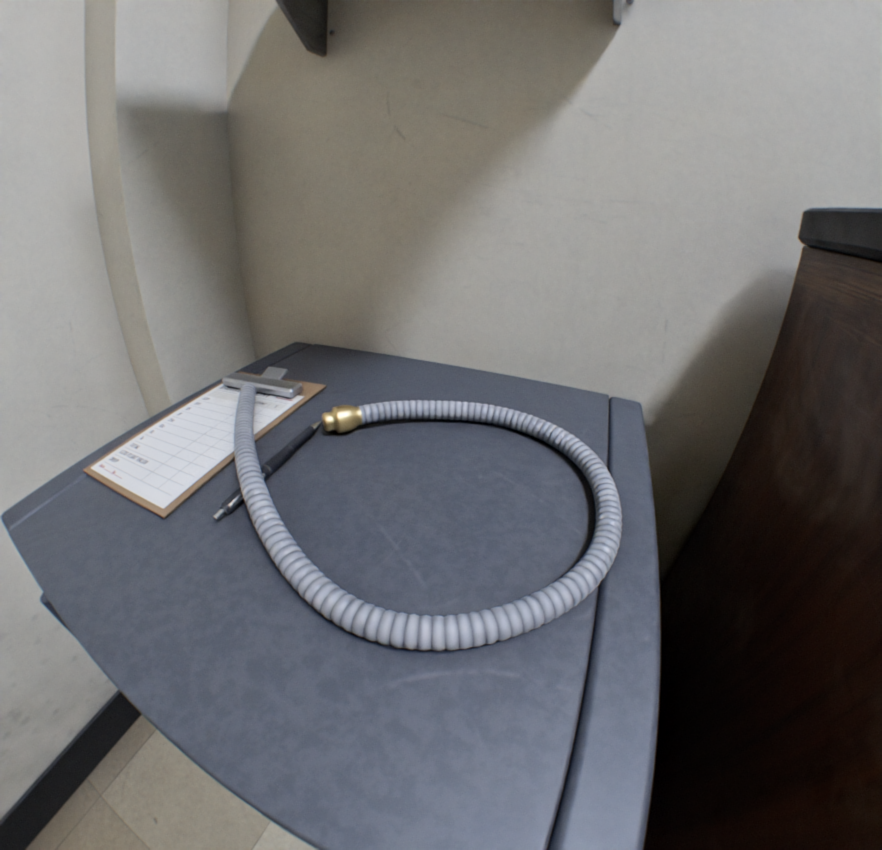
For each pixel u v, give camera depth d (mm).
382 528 242
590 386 434
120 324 450
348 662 162
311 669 156
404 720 139
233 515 242
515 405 393
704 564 375
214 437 319
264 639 167
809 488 216
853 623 133
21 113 215
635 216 329
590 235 355
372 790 111
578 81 281
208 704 132
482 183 368
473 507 261
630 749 123
